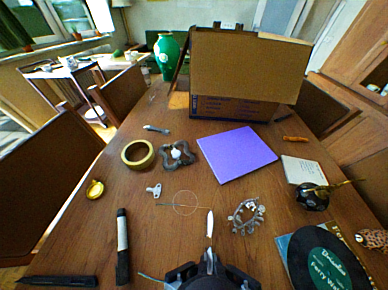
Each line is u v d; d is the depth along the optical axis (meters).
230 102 0.426
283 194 0.301
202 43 0.284
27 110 1.196
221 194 0.301
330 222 0.247
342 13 1.380
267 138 0.440
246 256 0.216
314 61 1.844
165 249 0.222
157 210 0.271
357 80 1.006
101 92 0.422
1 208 0.197
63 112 0.313
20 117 1.196
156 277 0.192
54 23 1.379
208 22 2.506
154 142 0.408
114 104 0.483
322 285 0.177
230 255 0.217
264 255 0.216
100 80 1.753
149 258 0.210
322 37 1.673
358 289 0.170
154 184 0.312
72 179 0.337
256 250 0.222
